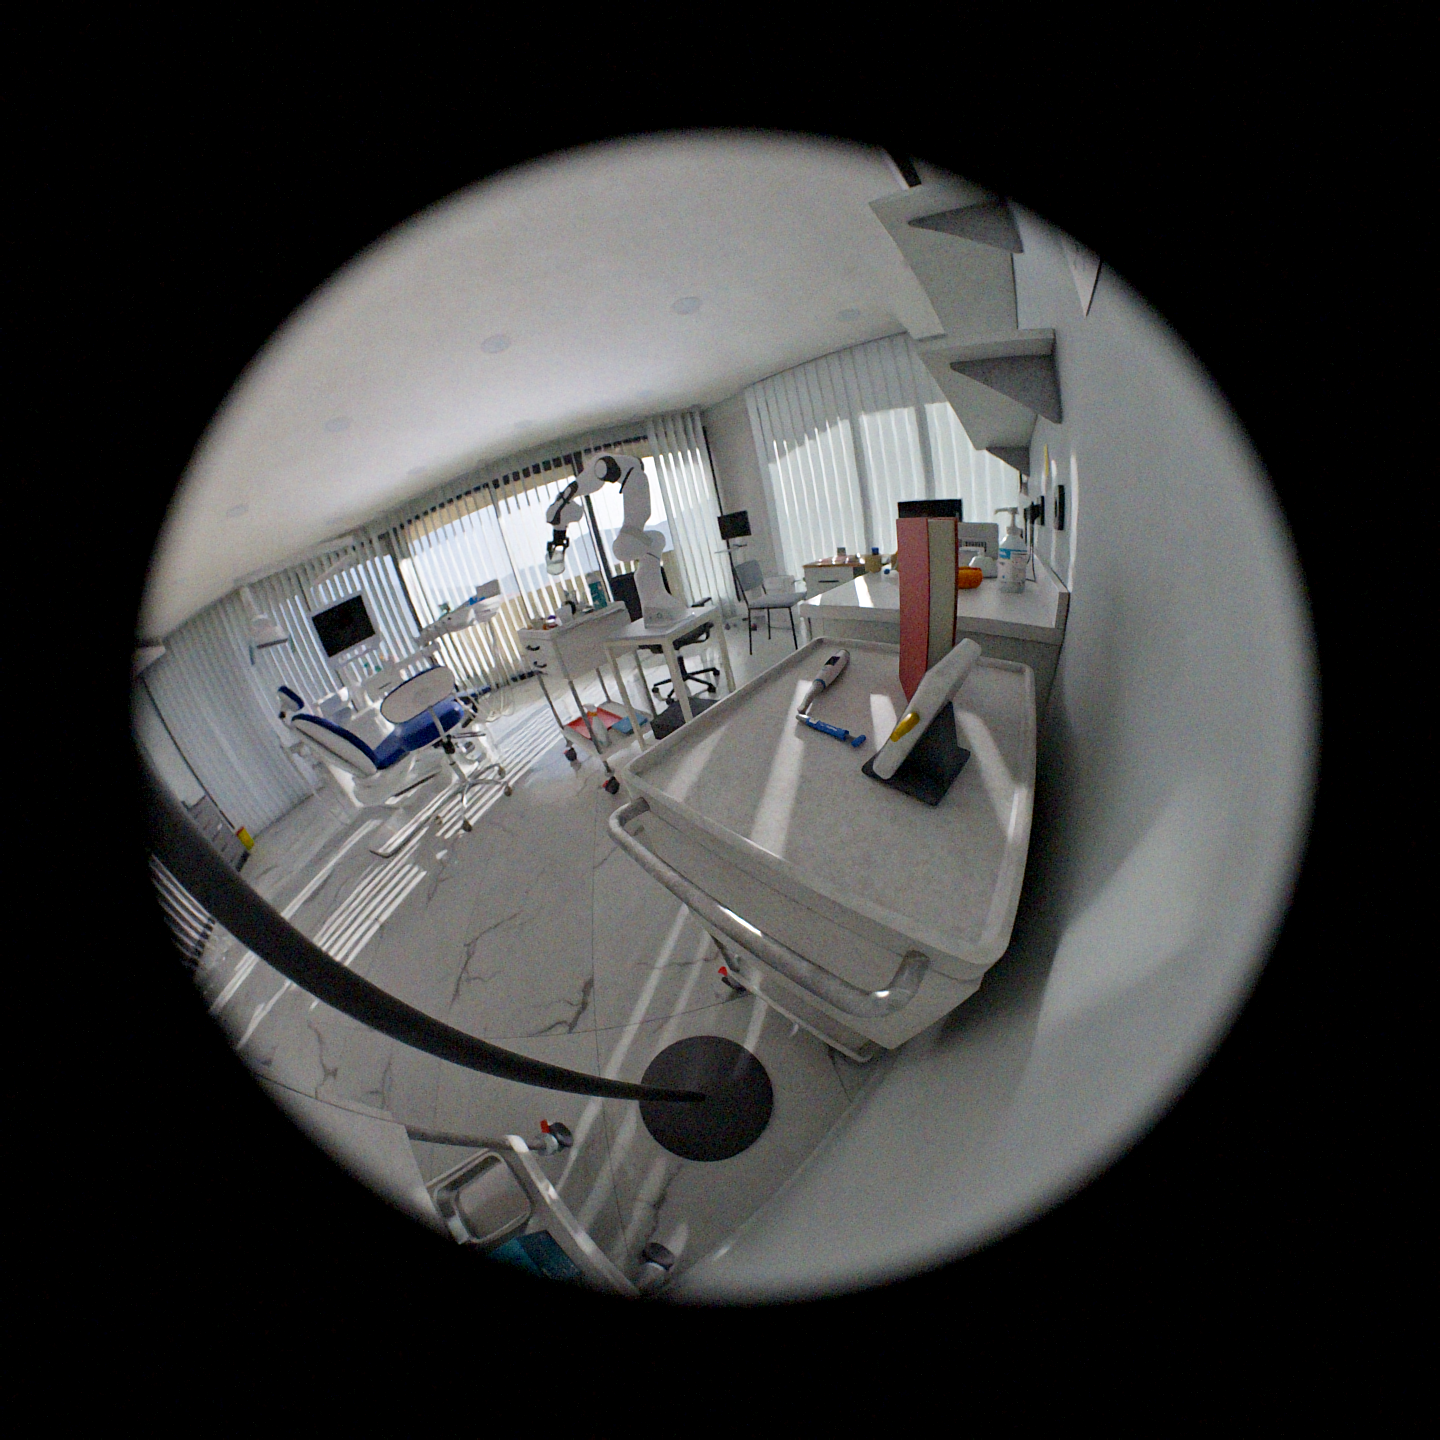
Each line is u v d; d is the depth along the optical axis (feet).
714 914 0.732
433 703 4.509
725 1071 1.910
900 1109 0.728
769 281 3.456
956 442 6.058
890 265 2.359
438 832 5.292
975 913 0.588
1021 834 0.657
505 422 6.798
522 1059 0.617
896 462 7.372
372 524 8.242
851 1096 1.590
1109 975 0.249
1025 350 0.748
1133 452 0.338
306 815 6.789
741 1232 0.693
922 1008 0.671
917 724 0.800
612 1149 1.363
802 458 9.048
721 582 13.448
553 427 8.394
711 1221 0.844
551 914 3.596
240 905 0.168
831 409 7.531
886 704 1.416
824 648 2.120
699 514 11.942
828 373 6.849
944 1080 0.596
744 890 1.008
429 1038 0.401
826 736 1.307
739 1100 1.683
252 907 0.188
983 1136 0.247
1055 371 0.728
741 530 11.061
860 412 7.099
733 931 0.688
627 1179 1.140
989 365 0.948
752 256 2.741
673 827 1.147
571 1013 2.493
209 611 3.814
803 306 4.308
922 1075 0.806
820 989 0.536
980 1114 0.311
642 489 3.562
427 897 3.882
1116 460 0.440
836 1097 1.611
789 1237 0.384
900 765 0.950
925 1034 1.202
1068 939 0.440
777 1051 2.048
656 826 1.276
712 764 1.296
